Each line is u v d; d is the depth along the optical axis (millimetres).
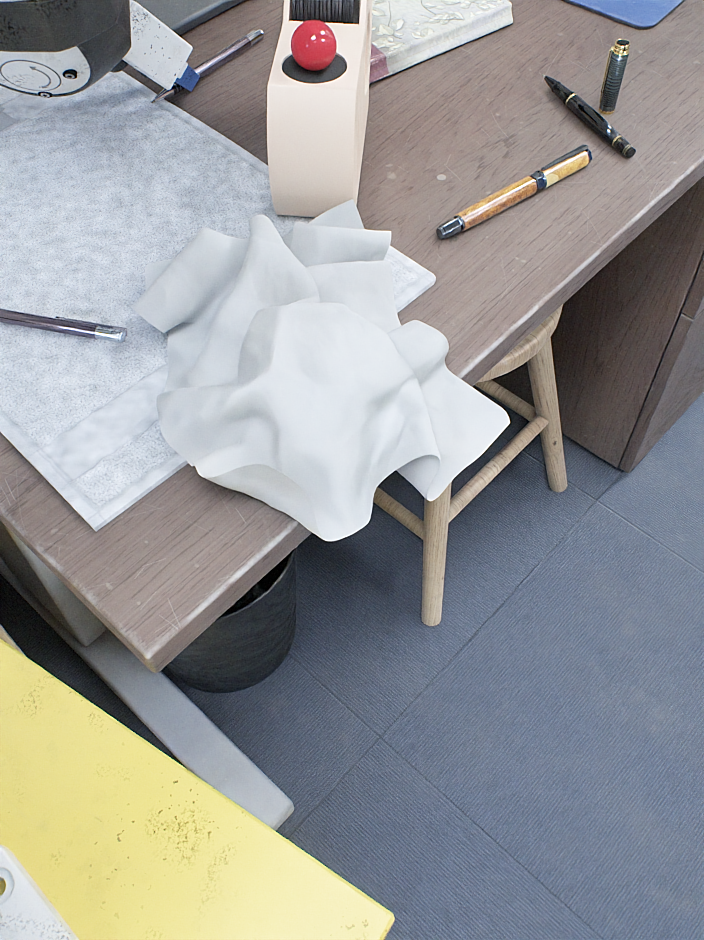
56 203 665
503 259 629
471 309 602
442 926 1044
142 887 411
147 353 578
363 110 665
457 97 741
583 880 1070
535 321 613
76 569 494
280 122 576
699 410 1472
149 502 518
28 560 1005
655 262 1072
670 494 1380
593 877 1072
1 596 1297
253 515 512
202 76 756
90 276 620
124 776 440
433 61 772
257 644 1098
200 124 718
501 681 1213
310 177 600
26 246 639
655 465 1411
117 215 656
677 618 1261
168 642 471
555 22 804
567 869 1077
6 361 576
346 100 569
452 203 665
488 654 1235
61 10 431
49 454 533
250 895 409
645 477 1398
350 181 600
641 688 1204
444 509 1108
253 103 741
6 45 444
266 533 505
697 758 1150
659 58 769
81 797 435
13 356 579
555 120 721
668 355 1154
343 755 1159
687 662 1224
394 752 1160
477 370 584
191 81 738
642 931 1038
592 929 1040
